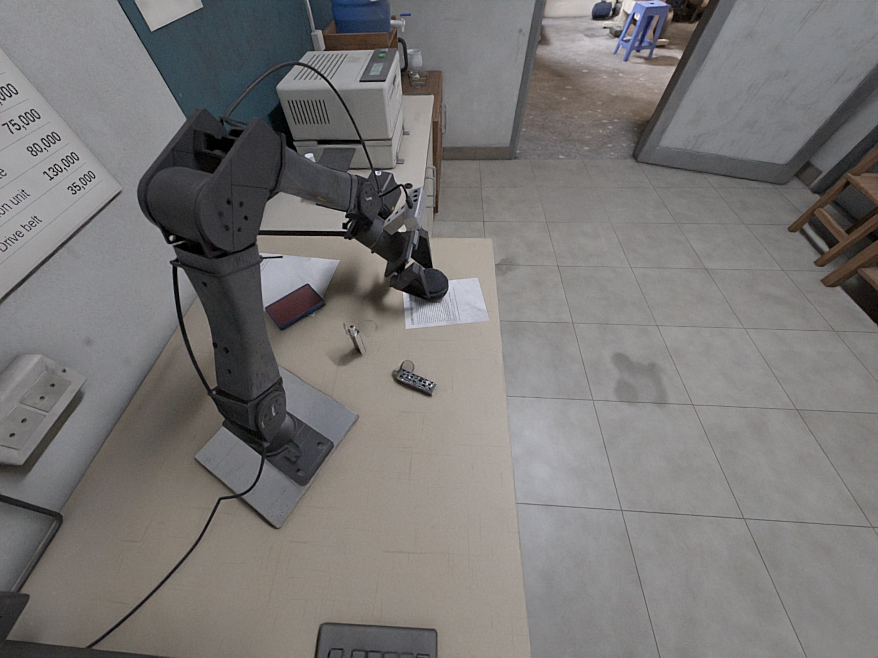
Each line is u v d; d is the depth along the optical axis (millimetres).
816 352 1418
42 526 467
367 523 462
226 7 806
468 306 692
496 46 1942
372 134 1003
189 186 267
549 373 1402
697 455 1185
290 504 468
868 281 1483
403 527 457
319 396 566
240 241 307
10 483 430
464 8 1814
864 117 1869
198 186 266
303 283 750
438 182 1909
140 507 484
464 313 681
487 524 456
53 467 478
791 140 1993
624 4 4353
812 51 1706
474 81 2093
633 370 1397
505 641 385
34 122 436
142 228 605
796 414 1261
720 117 2044
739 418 1259
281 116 1083
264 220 951
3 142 407
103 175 525
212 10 759
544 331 1534
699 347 1453
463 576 423
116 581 432
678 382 1357
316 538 453
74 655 364
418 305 699
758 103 1930
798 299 1594
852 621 912
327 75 952
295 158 349
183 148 299
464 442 524
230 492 492
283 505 467
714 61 1874
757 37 1745
